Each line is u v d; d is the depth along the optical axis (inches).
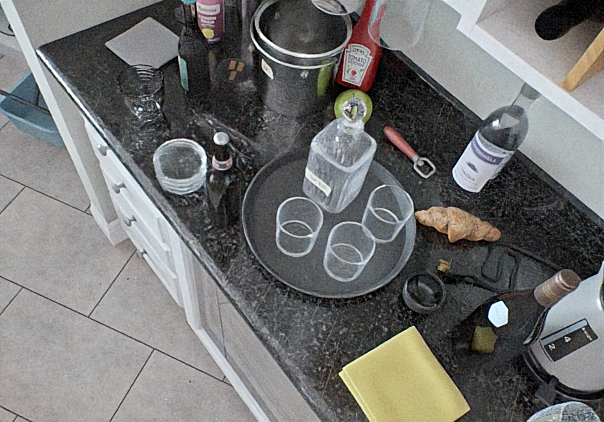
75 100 42.99
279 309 35.10
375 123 44.85
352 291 36.20
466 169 38.89
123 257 74.35
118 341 68.19
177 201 38.65
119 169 49.93
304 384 32.81
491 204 41.64
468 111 41.29
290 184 40.35
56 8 43.97
